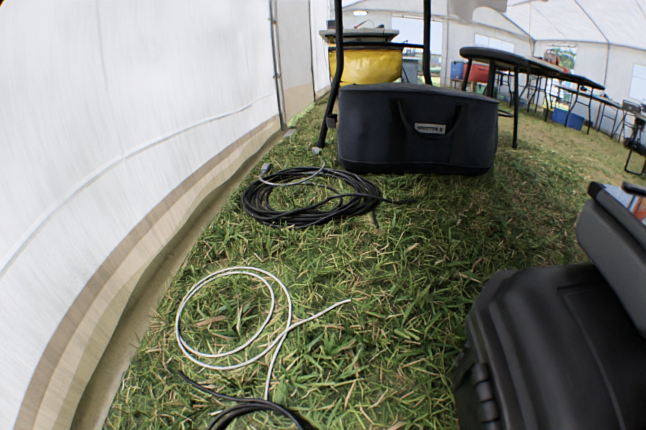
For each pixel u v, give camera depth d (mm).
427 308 302
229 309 313
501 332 133
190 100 429
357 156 650
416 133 565
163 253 383
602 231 121
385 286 367
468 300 315
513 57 678
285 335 297
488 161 634
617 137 2827
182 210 446
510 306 134
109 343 224
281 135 1106
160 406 196
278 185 609
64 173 162
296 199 592
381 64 898
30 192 110
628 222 95
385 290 342
